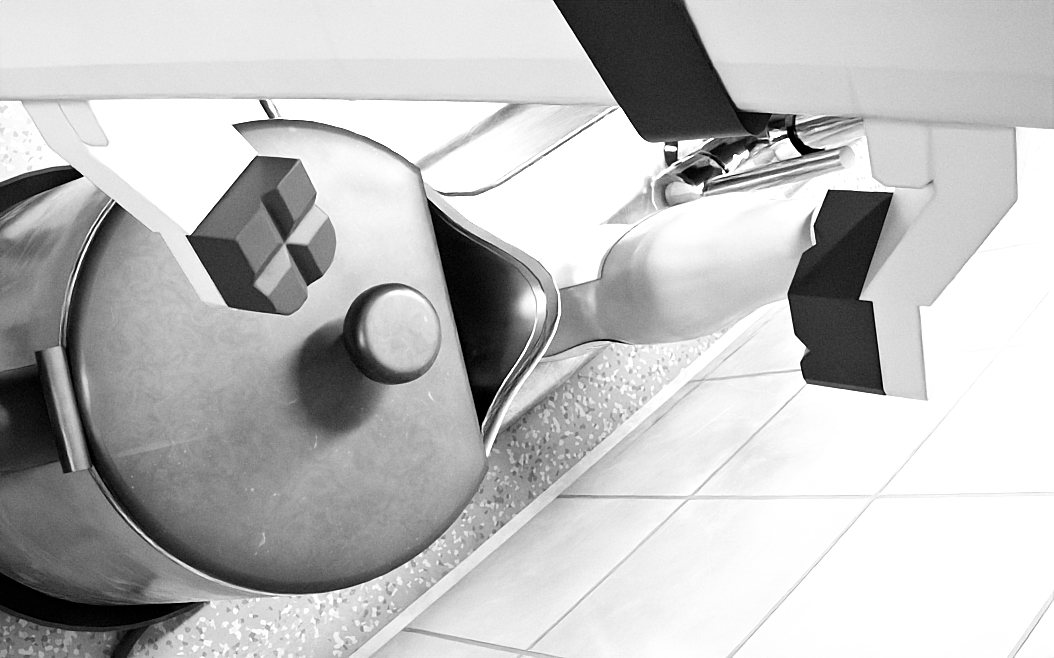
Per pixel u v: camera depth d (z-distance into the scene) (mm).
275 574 291
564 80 112
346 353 303
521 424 597
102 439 273
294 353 295
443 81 118
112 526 292
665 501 527
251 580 289
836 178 741
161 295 281
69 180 468
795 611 395
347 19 117
